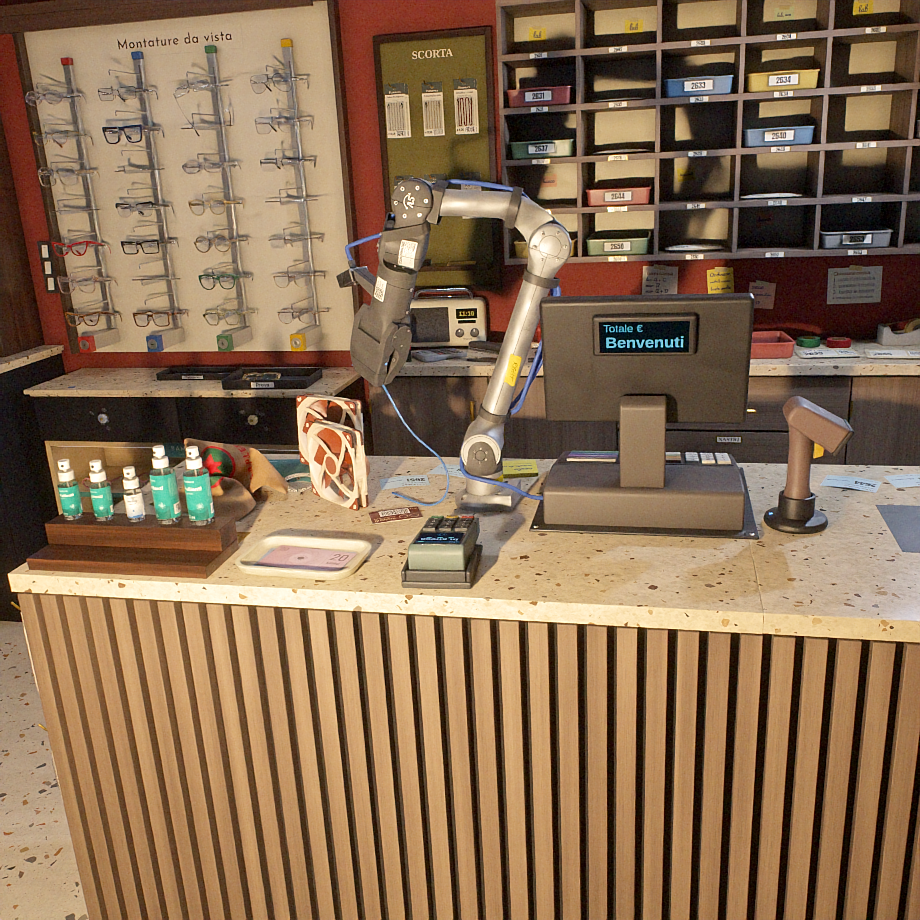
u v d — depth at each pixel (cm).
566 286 287.8
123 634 140.1
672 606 119.9
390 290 148.6
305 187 292.6
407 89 274.3
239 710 140.6
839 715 119.6
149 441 300.1
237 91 288.5
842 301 272.1
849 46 250.2
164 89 293.1
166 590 135.3
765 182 265.3
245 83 287.2
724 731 123.8
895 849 124.0
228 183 296.0
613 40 261.9
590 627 123.1
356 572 134.7
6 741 257.9
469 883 141.2
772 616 116.8
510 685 128.6
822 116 236.1
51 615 141.9
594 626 123.1
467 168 280.7
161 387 295.5
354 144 287.8
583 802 134.4
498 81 249.8
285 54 280.1
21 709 273.2
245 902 153.1
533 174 278.0
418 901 144.4
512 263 264.2
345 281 160.4
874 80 251.5
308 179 292.5
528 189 279.7
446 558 127.7
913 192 245.1
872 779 121.5
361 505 160.4
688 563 132.0
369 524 152.5
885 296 269.4
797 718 123.1
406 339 154.8
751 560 132.0
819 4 244.2
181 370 313.4
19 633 319.4
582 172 256.4
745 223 269.8
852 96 251.2
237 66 286.0
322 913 149.5
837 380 247.1
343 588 129.9
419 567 128.7
